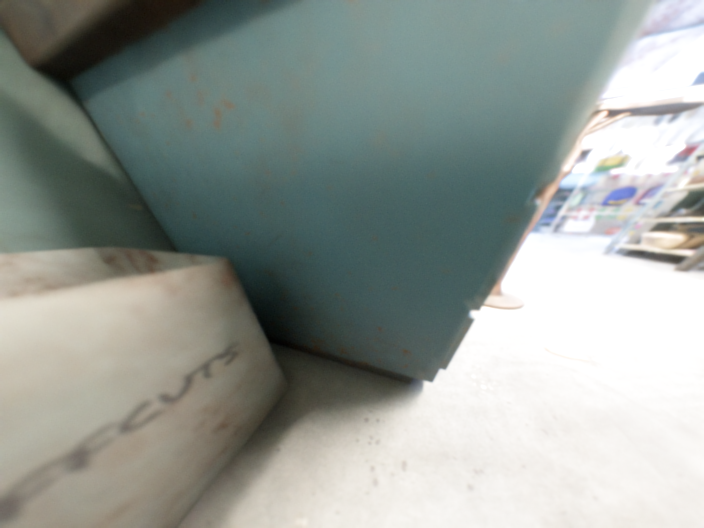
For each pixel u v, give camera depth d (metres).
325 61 0.118
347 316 0.256
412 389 0.307
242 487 0.191
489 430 0.248
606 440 0.238
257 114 0.149
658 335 0.470
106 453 0.110
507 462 0.215
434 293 0.187
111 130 0.212
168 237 0.310
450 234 0.150
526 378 0.332
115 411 0.110
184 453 0.155
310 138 0.146
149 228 0.287
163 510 0.149
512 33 0.089
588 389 0.312
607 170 2.593
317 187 0.166
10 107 0.178
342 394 0.296
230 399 0.190
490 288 0.184
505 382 0.323
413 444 0.231
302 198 0.178
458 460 0.216
